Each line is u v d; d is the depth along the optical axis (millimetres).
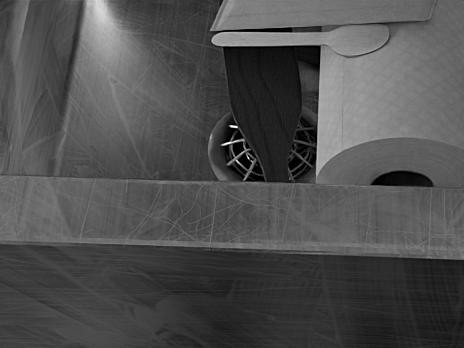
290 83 824
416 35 746
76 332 561
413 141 697
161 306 531
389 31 751
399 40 744
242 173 832
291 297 515
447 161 714
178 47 910
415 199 492
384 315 524
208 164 838
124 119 867
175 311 535
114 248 487
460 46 756
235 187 499
